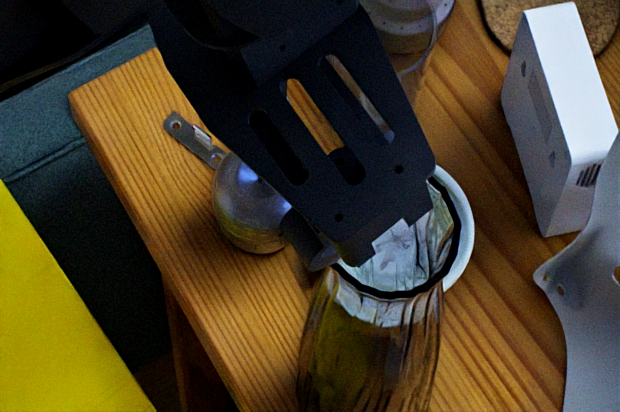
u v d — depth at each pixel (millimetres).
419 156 449
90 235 1162
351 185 450
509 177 892
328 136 902
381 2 901
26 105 1070
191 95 474
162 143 897
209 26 442
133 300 1304
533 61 831
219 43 439
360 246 454
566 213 846
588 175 808
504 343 843
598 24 937
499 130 907
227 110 469
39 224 1101
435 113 911
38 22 391
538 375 835
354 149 454
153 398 1603
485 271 863
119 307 1299
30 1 384
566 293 841
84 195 1106
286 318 846
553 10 832
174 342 1296
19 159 1054
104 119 904
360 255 459
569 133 796
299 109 910
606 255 807
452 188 862
